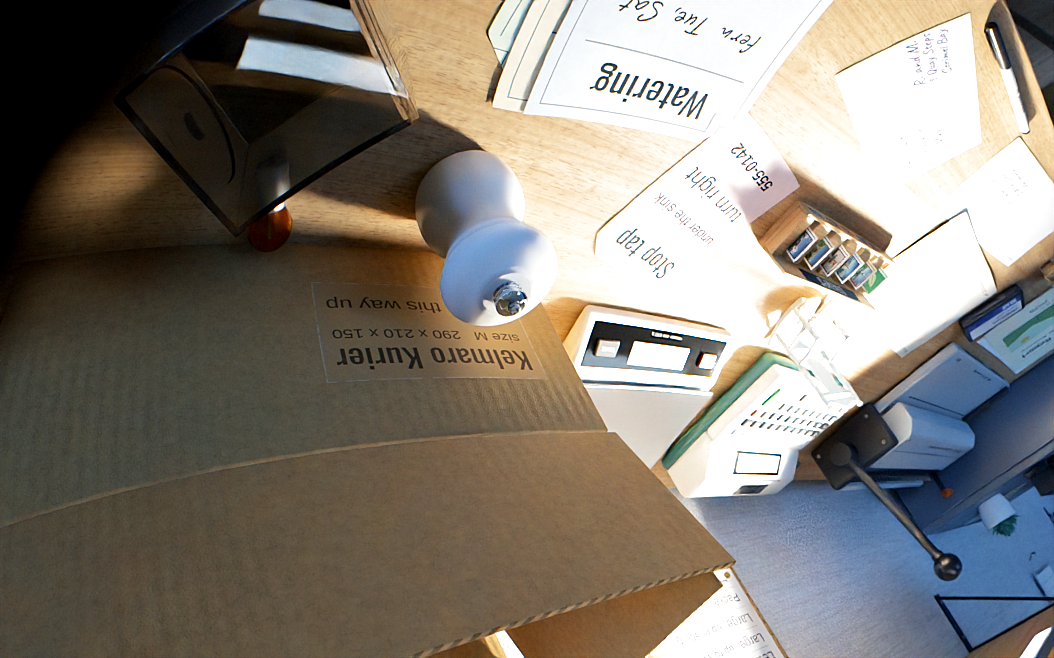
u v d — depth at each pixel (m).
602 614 0.329
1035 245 0.582
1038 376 1.100
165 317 0.087
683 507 0.256
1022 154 0.394
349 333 0.161
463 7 0.097
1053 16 0.851
